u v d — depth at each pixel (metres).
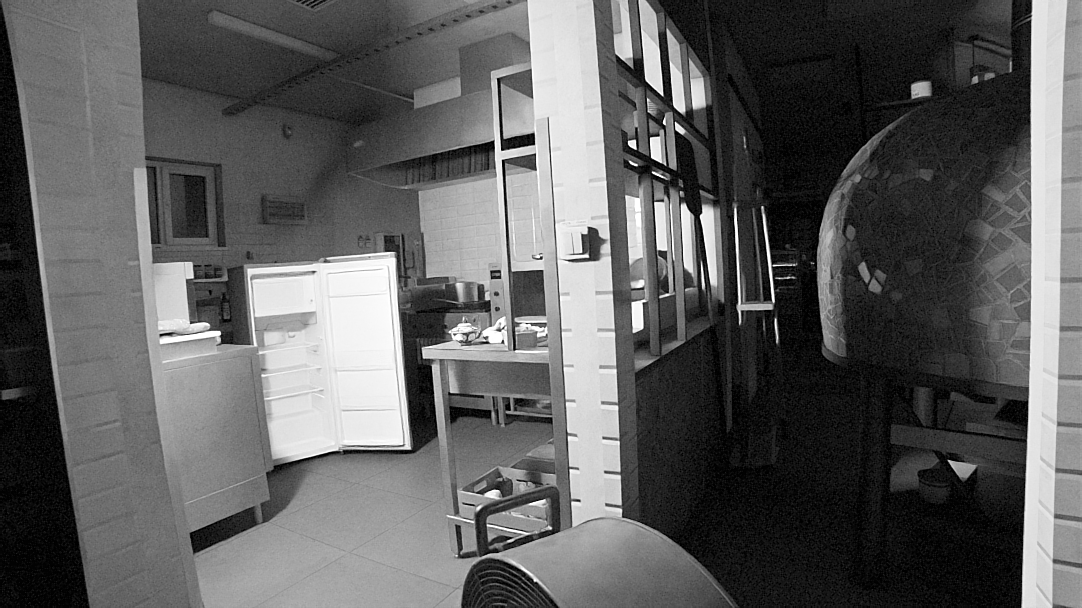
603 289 1.440
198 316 3.987
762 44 4.269
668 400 2.078
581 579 0.726
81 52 1.398
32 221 1.311
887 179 1.491
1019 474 1.809
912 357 1.410
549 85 1.455
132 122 1.523
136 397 1.537
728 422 3.319
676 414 2.184
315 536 2.381
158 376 1.601
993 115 1.265
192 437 2.194
